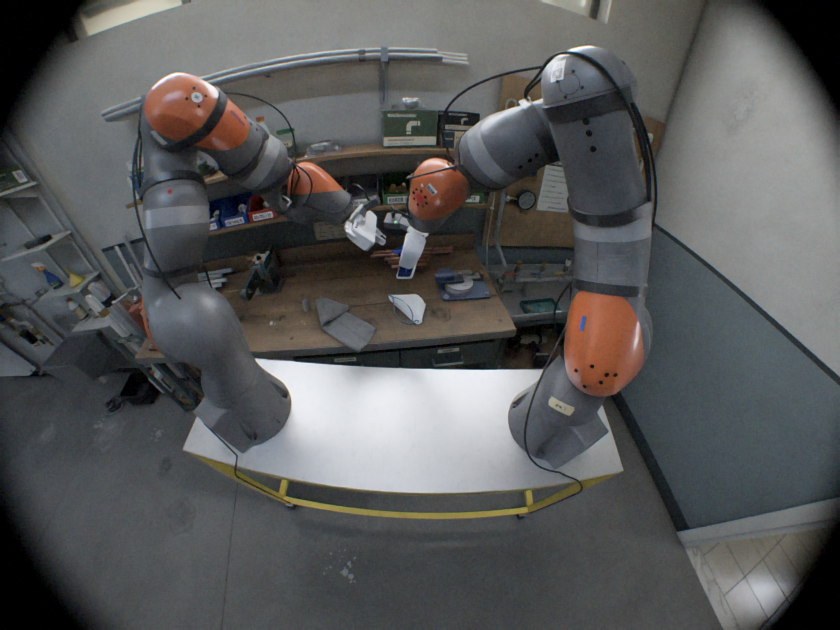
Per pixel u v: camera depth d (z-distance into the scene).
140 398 1.444
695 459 0.986
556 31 0.704
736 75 0.557
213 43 0.574
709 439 0.922
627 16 0.627
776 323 0.629
